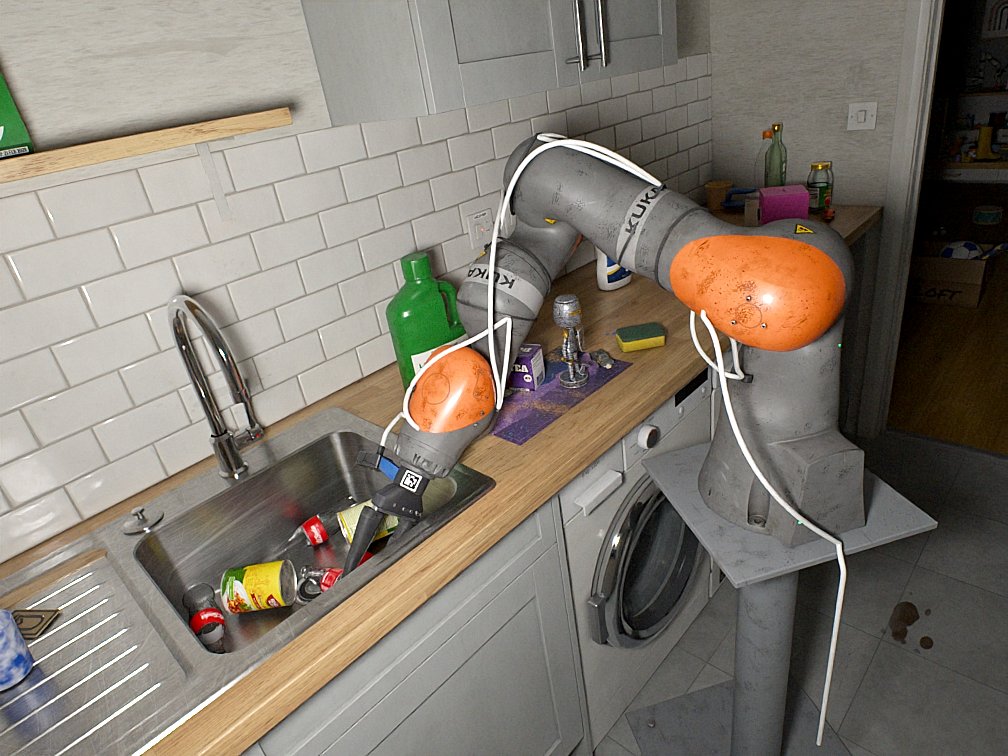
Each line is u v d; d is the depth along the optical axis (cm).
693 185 232.7
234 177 113.3
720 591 186.6
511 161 99.2
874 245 212.1
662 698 158.7
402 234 143.0
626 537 127.2
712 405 153.5
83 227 98.1
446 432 93.7
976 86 528.8
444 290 128.0
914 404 257.4
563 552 114.6
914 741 139.3
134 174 101.7
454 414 93.4
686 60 211.8
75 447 104.1
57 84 92.2
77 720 70.8
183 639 79.0
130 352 107.1
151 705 71.3
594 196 93.9
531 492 96.6
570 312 117.0
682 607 167.5
